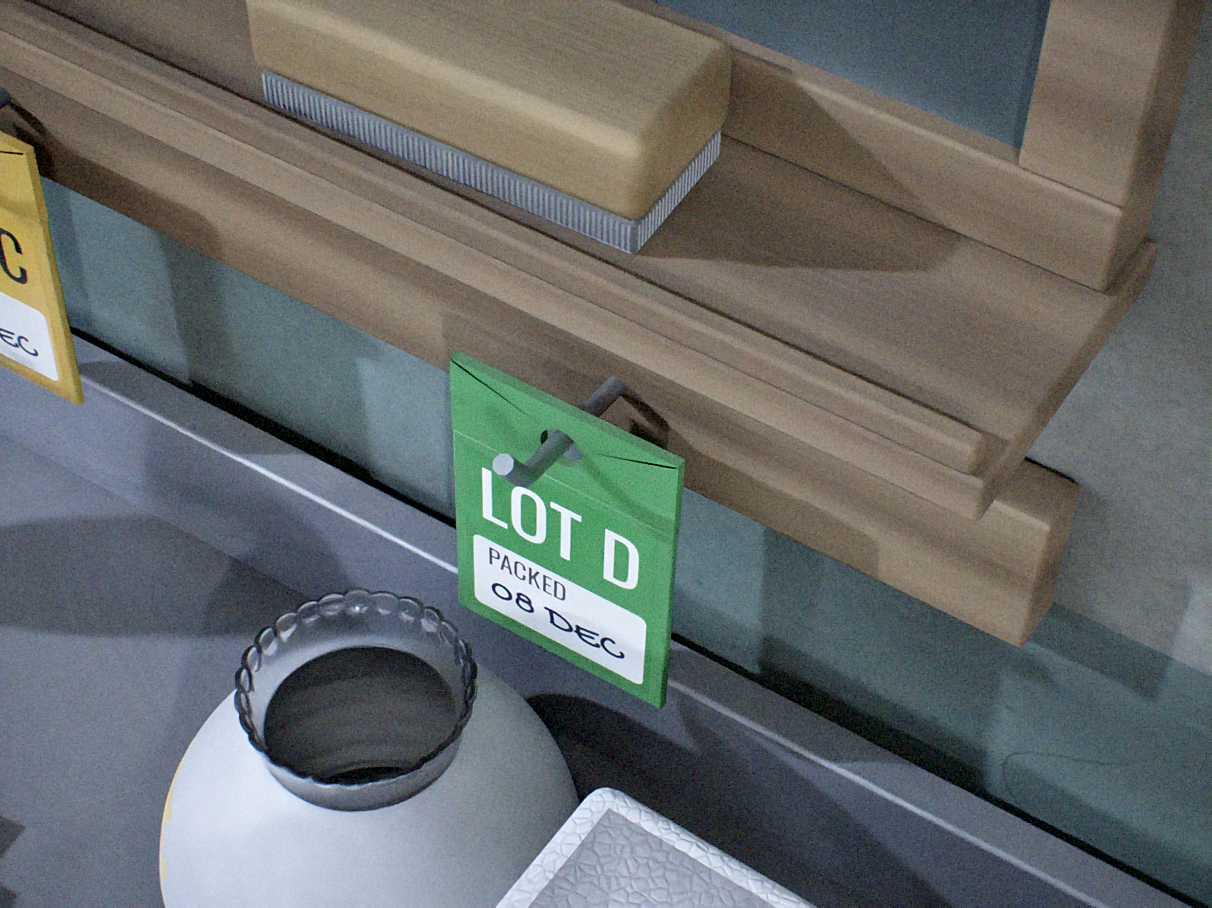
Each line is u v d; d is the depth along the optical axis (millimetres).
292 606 959
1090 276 609
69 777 903
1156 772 777
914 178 621
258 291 888
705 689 848
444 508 916
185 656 941
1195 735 754
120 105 667
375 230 638
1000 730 809
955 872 827
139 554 975
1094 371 673
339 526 908
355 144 647
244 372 932
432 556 887
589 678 879
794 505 751
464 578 824
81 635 948
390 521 898
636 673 801
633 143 591
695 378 603
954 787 822
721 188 638
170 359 957
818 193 637
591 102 599
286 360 909
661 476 723
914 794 820
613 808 672
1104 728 777
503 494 776
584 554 773
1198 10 563
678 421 756
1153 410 670
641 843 664
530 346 774
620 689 872
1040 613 736
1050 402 591
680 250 622
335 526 910
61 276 962
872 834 840
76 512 990
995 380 592
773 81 626
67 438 985
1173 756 767
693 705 851
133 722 920
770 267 618
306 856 784
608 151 594
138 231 907
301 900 785
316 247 805
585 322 613
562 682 892
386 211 631
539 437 745
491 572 811
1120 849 816
